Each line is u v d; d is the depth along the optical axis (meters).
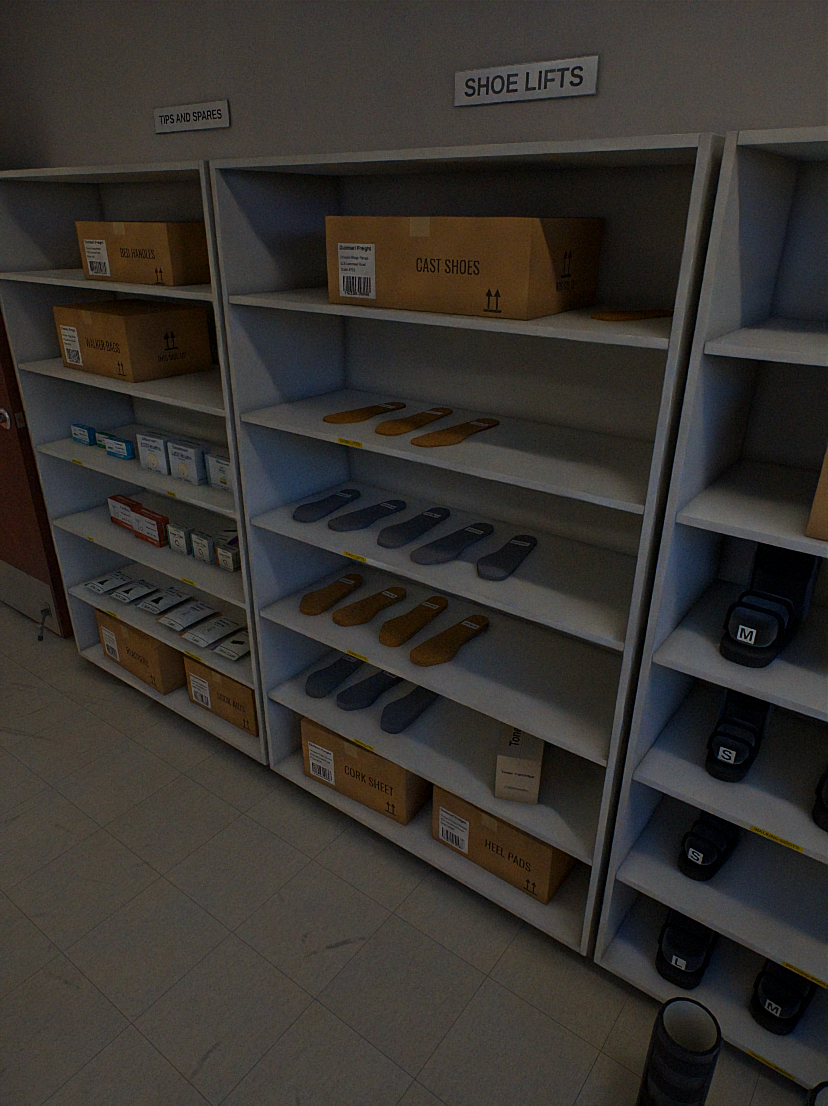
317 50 1.914
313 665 2.447
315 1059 1.665
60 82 2.573
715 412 1.344
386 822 2.211
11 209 2.421
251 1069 1.645
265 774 2.510
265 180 1.809
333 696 2.291
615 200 1.587
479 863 2.058
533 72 1.602
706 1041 1.414
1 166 2.967
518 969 1.866
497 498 2.039
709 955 1.737
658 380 1.662
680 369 1.239
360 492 2.252
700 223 1.134
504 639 2.041
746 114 1.402
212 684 2.615
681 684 1.724
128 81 2.370
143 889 2.081
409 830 2.183
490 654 1.971
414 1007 1.775
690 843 1.666
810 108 1.340
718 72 1.406
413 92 1.793
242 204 1.774
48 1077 1.627
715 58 1.401
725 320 1.244
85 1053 1.674
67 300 2.644
